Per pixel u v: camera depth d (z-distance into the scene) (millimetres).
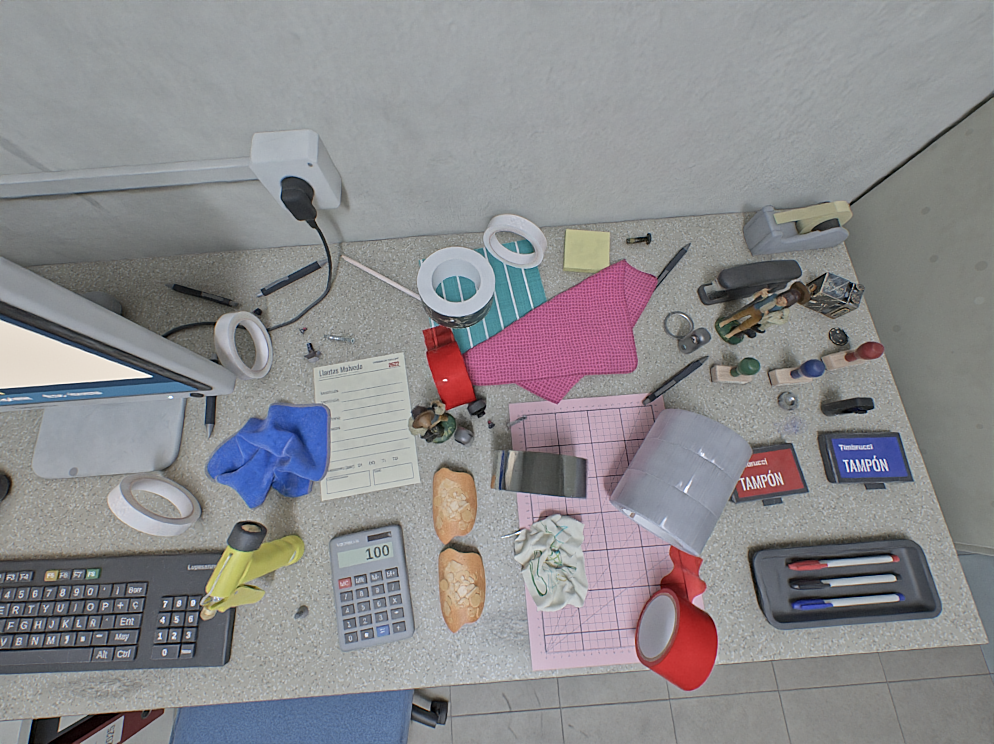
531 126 465
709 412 554
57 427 554
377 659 480
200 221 581
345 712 696
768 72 422
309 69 383
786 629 465
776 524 513
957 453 523
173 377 401
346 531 520
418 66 388
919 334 558
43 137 432
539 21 358
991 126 464
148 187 511
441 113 440
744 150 526
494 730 1074
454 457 543
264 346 577
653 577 496
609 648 476
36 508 535
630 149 510
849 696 1080
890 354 600
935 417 546
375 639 475
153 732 1003
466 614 468
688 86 430
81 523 529
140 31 342
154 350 370
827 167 570
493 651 480
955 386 520
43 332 292
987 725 1057
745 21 371
